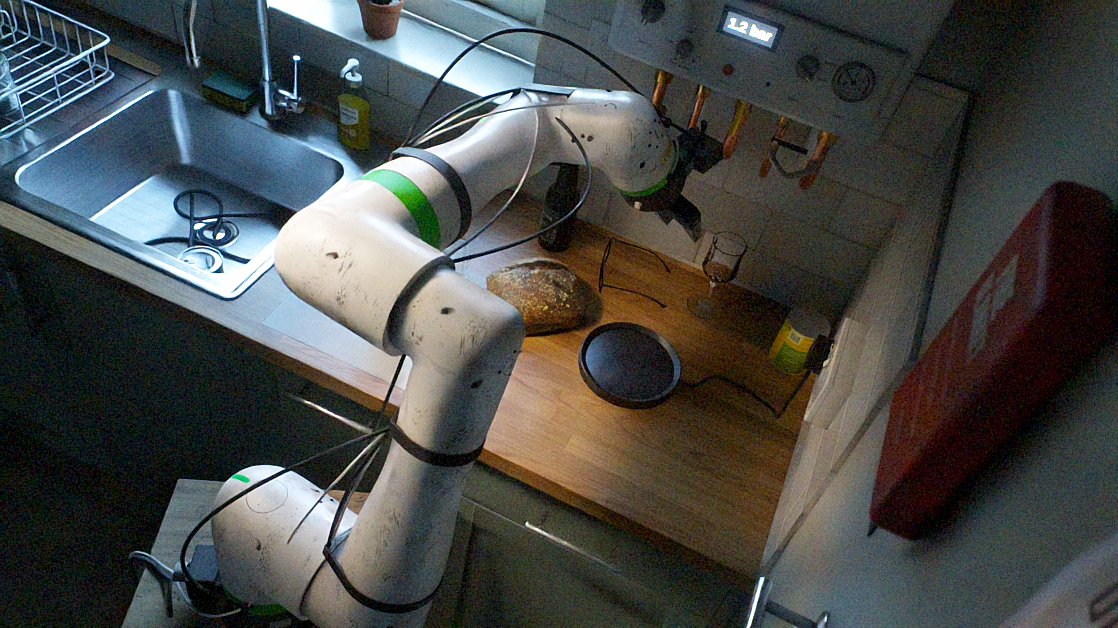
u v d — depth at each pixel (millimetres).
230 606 1273
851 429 1099
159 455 1952
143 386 1779
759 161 1580
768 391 1586
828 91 1175
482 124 1182
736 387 1579
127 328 1659
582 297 1596
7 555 2095
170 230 1833
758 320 1706
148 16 1963
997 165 1016
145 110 1851
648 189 1275
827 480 1133
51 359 1837
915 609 651
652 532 1358
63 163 1713
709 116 1564
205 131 1902
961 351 644
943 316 940
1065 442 530
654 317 1663
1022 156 926
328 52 1822
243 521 1124
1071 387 556
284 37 1845
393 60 1744
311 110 1902
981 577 563
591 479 1395
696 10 1178
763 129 1539
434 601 1858
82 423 1976
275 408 1620
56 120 1744
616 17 1242
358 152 1833
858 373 1220
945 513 673
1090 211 598
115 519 2187
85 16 1968
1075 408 537
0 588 2046
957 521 642
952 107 1396
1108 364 522
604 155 1210
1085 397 531
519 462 1393
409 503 1000
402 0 1744
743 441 1500
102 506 2204
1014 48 1247
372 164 1814
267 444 1717
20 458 2256
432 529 1023
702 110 1562
